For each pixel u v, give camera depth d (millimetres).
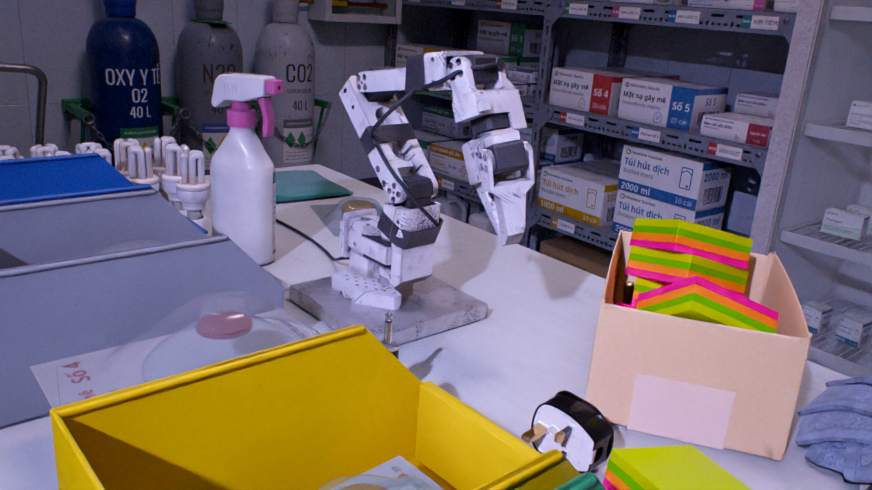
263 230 882
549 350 735
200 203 970
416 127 3539
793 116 1765
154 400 389
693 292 557
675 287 582
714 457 575
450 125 3280
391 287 778
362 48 3216
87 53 2361
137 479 395
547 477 351
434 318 746
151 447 395
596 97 2430
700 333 562
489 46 3057
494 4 2704
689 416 585
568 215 2604
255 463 445
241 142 858
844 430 564
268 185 871
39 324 542
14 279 522
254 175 857
